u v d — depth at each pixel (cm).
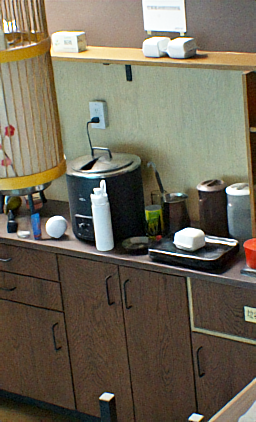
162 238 453.0
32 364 505.3
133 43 473.6
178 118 470.3
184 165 476.8
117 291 458.3
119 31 475.9
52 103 228.5
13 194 502.8
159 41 447.7
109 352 473.0
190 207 482.5
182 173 478.9
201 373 445.7
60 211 513.1
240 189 445.4
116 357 471.5
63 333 486.2
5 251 490.9
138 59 451.0
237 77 446.1
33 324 495.9
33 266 483.4
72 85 499.4
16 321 502.1
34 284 486.8
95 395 487.1
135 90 479.0
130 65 475.8
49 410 519.3
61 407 513.6
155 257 442.1
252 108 424.4
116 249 460.4
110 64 482.5
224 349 434.3
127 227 467.7
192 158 473.0
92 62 464.2
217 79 452.1
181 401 457.4
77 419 509.1
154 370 460.7
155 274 442.7
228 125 456.4
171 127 474.1
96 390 485.7
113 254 455.4
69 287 474.4
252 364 428.4
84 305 472.6
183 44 439.6
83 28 487.1
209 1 444.3
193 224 479.2
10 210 489.9
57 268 475.0
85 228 466.2
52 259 474.9
